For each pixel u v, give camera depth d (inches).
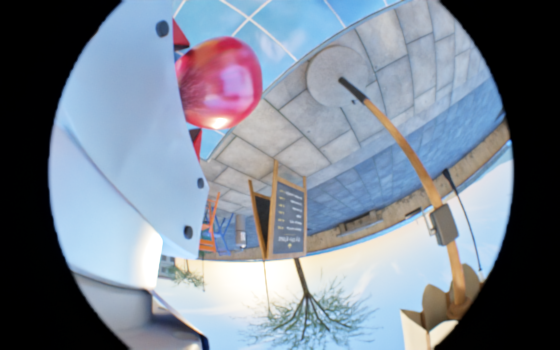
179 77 2.15
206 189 2.96
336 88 31.34
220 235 86.88
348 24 4.47
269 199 67.45
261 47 5.78
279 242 46.05
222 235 84.62
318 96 34.03
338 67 26.54
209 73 2.35
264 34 5.15
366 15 3.71
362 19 4.01
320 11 4.01
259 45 5.67
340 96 33.67
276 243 44.97
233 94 2.92
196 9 3.02
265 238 48.81
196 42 4.66
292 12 4.14
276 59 6.49
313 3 3.63
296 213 57.04
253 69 2.92
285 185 56.92
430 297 6.93
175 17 2.93
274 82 7.73
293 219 54.68
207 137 10.50
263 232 50.32
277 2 3.60
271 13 4.14
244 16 4.09
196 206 2.35
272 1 3.53
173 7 2.37
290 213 54.40
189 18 3.32
